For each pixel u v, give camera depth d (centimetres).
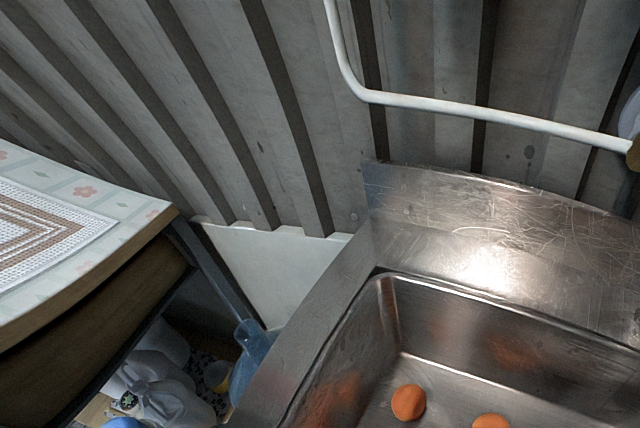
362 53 26.5
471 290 37.8
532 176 33.8
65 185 50.8
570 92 23.7
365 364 44.8
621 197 31.6
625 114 23.4
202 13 30.7
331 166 40.5
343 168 40.4
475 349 46.1
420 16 24.6
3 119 53.4
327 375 35.8
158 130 41.4
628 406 43.6
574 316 36.6
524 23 23.0
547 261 39.8
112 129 44.9
